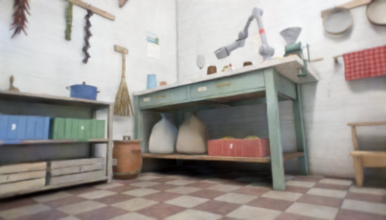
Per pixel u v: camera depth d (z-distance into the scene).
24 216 1.093
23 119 1.453
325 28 2.067
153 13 2.950
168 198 1.345
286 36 1.679
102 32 2.331
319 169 1.975
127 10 2.620
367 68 1.767
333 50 2.008
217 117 2.687
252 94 1.921
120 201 1.306
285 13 2.314
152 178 2.047
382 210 1.044
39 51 1.853
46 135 1.543
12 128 1.401
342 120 1.909
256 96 2.022
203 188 1.590
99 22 2.317
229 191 1.477
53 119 1.606
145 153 2.477
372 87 1.810
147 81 2.513
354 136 1.653
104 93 2.266
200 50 2.961
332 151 1.929
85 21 2.199
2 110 1.623
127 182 1.884
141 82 2.654
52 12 1.970
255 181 1.780
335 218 0.955
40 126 1.522
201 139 2.096
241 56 2.577
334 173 1.904
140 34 2.732
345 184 1.585
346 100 1.907
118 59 2.444
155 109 2.610
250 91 1.676
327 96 1.998
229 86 1.790
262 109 2.355
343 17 1.988
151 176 2.159
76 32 2.116
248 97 2.063
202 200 1.283
